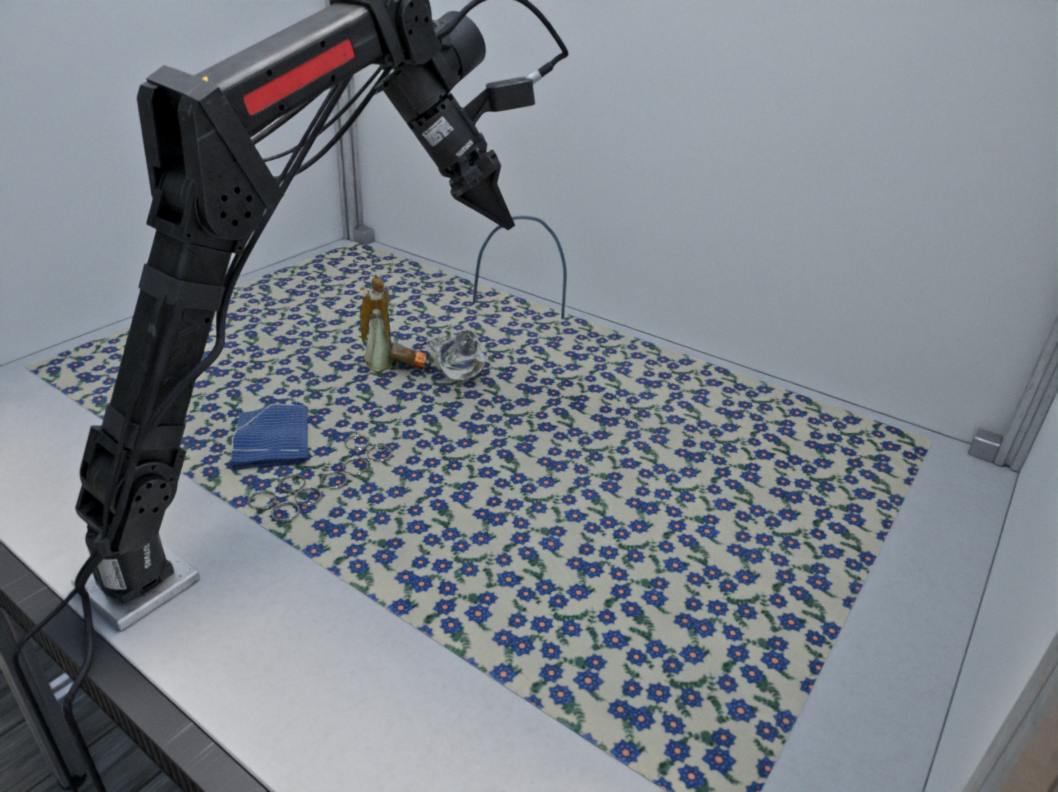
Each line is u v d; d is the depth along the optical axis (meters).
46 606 0.723
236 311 1.247
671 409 1.040
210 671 0.665
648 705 0.650
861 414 1.045
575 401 1.049
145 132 0.636
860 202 0.956
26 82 0.989
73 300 1.138
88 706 1.526
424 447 0.950
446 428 0.986
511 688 0.660
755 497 0.888
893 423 1.029
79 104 1.051
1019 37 0.794
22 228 1.046
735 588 0.766
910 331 0.982
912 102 0.878
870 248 0.971
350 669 0.672
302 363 1.113
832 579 0.780
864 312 1.008
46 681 1.255
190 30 1.141
